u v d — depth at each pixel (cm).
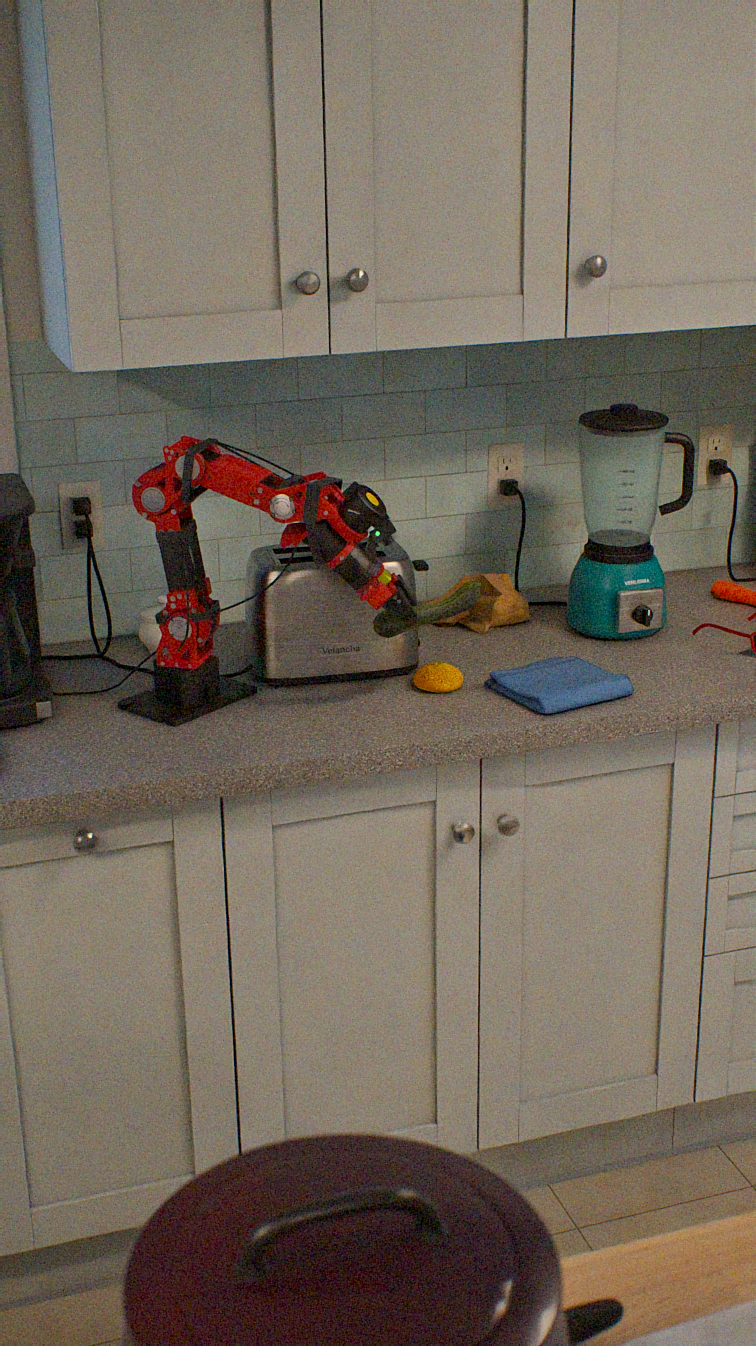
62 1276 257.8
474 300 245.3
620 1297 127.7
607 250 249.3
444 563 294.8
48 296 245.4
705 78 245.9
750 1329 122.7
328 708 247.1
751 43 246.4
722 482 306.9
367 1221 94.9
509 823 244.4
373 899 246.0
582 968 262.6
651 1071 274.3
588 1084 271.0
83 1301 257.7
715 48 244.9
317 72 227.1
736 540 312.4
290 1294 89.5
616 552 270.3
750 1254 132.0
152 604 280.1
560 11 234.9
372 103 231.7
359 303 239.9
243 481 232.8
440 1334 87.0
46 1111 240.4
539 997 261.9
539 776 247.1
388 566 252.9
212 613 242.2
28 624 253.4
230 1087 248.1
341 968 248.3
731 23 244.4
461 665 263.8
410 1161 101.1
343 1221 94.9
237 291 234.5
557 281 248.4
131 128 222.7
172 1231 95.6
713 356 297.9
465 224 241.8
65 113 218.7
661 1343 121.5
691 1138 289.9
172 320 232.2
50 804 219.4
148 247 228.6
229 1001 243.1
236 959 241.1
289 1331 87.2
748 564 313.8
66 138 219.7
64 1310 255.9
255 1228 91.0
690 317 257.4
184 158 226.1
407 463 286.2
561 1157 281.9
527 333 249.7
